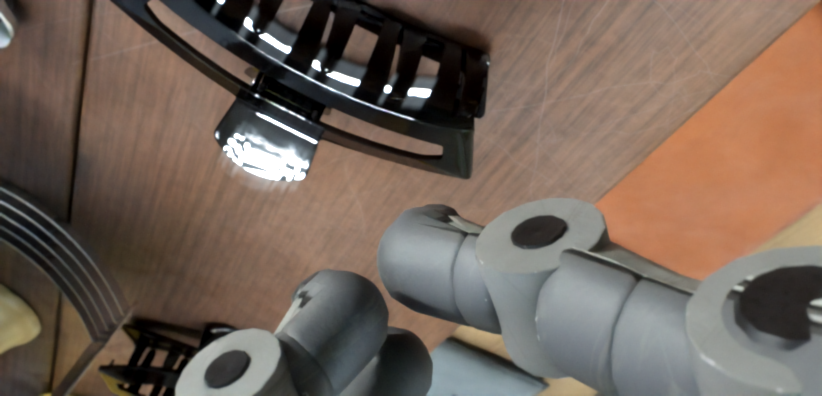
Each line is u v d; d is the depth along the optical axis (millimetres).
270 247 337
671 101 230
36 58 274
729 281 83
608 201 670
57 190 338
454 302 114
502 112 247
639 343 87
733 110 569
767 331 74
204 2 193
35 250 369
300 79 203
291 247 333
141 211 336
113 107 286
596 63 225
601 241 102
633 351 87
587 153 253
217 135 234
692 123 585
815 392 67
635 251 726
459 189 281
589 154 253
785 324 74
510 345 110
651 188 647
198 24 197
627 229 698
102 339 345
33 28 263
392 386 125
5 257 396
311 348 107
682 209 658
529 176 267
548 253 102
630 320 88
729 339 76
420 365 128
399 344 128
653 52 218
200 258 356
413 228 121
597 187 265
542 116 245
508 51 228
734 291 81
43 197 344
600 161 255
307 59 203
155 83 271
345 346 109
